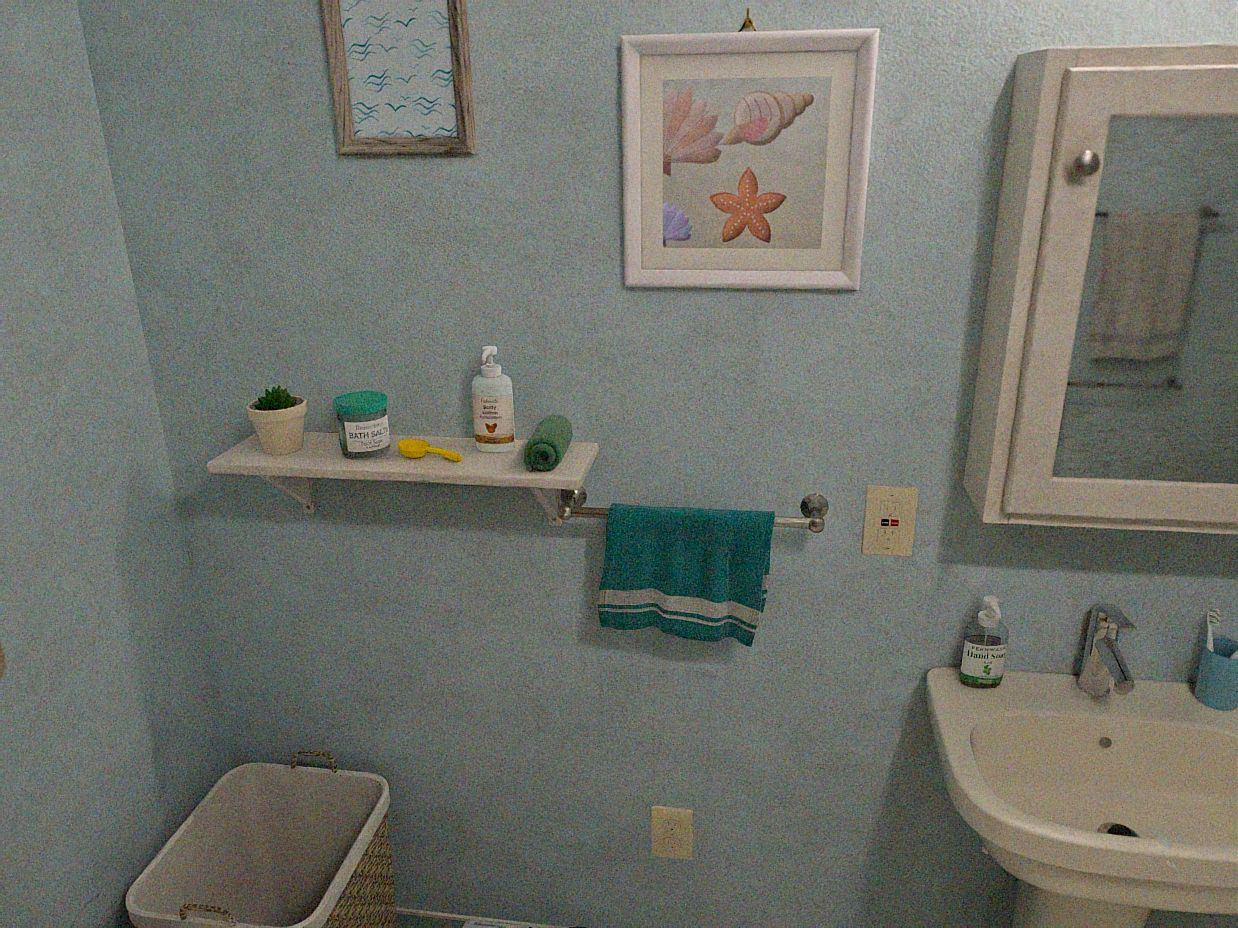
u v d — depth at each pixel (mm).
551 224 1457
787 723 1718
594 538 1642
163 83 1470
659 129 1374
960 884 1788
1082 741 1498
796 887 1851
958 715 1490
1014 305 1252
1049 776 1516
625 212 1414
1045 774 1516
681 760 1784
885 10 1283
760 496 1566
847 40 1286
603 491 1607
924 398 1465
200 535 1767
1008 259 1281
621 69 1344
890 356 1450
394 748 1880
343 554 1733
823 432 1510
